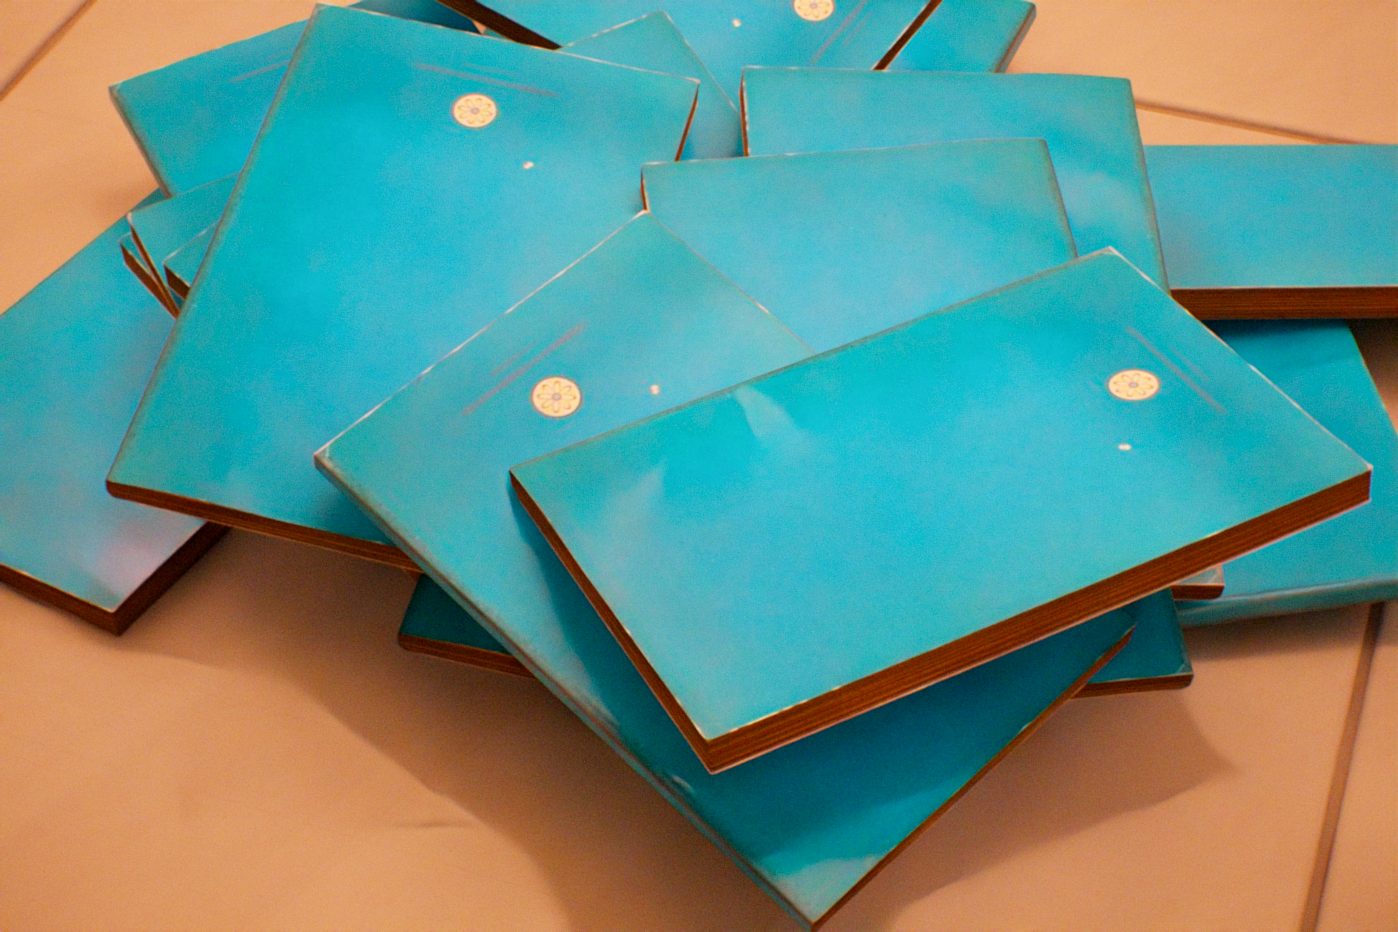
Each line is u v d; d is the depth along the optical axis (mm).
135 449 639
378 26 719
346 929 602
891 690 549
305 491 635
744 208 678
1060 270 652
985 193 686
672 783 577
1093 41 876
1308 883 613
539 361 637
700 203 678
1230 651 669
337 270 672
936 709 591
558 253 678
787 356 641
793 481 597
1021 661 599
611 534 589
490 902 608
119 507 692
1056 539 571
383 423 624
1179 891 611
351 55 713
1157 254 695
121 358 739
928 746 586
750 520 588
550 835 623
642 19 746
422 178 690
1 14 887
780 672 546
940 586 562
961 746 586
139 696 655
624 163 696
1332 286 715
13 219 802
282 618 676
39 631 672
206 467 637
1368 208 767
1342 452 584
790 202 680
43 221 802
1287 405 600
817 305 662
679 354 640
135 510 691
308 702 654
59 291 763
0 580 683
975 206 683
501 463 620
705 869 615
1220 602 653
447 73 710
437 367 634
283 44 795
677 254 657
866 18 762
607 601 571
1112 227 699
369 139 697
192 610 678
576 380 634
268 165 690
